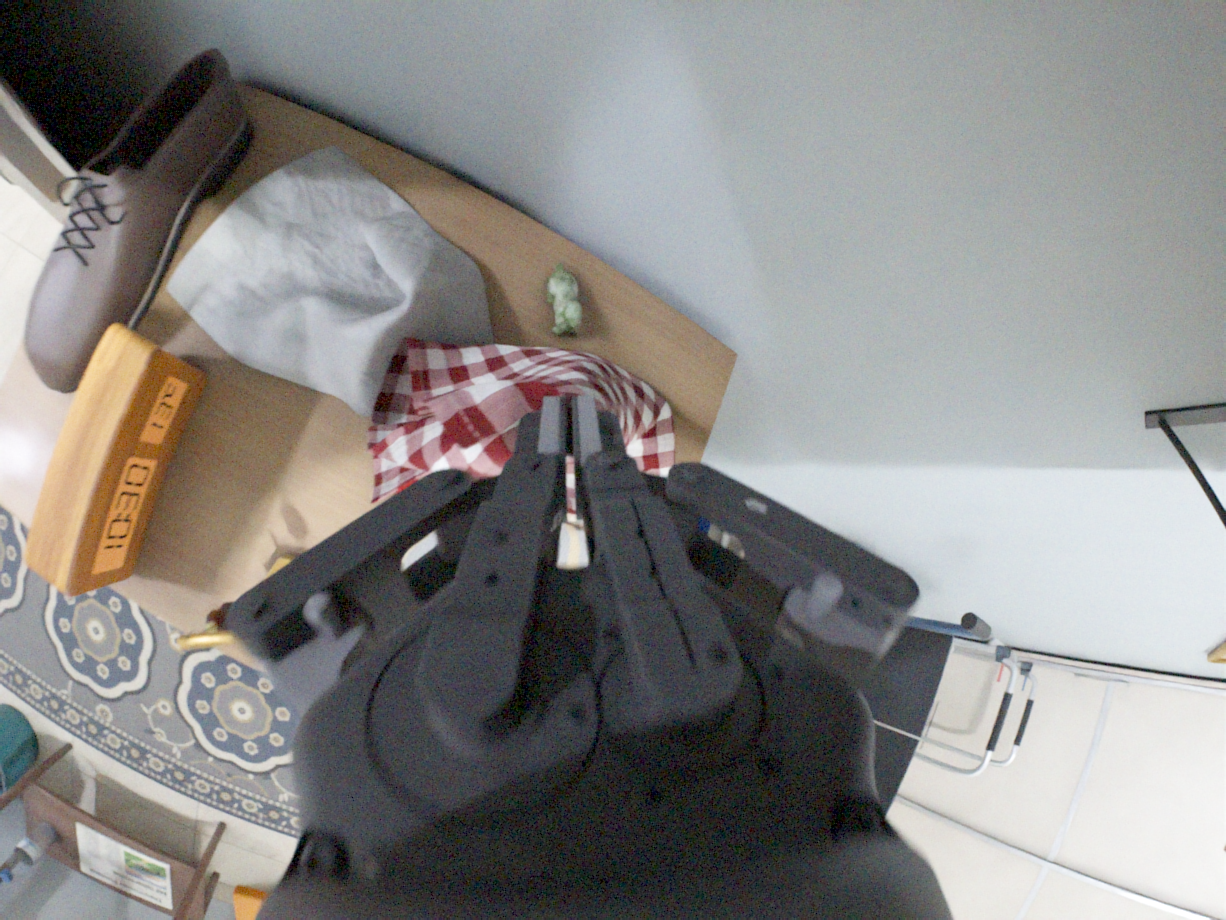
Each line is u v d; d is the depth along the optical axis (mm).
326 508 241
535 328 308
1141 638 616
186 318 195
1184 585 333
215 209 199
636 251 337
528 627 56
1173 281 113
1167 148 69
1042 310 196
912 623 742
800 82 154
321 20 159
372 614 73
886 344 312
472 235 288
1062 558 485
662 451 340
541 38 170
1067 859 733
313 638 61
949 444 393
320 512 239
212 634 120
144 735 623
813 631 69
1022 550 534
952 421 357
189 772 670
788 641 61
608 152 245
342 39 176
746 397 504
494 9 154
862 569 72
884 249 230
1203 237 83
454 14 158
